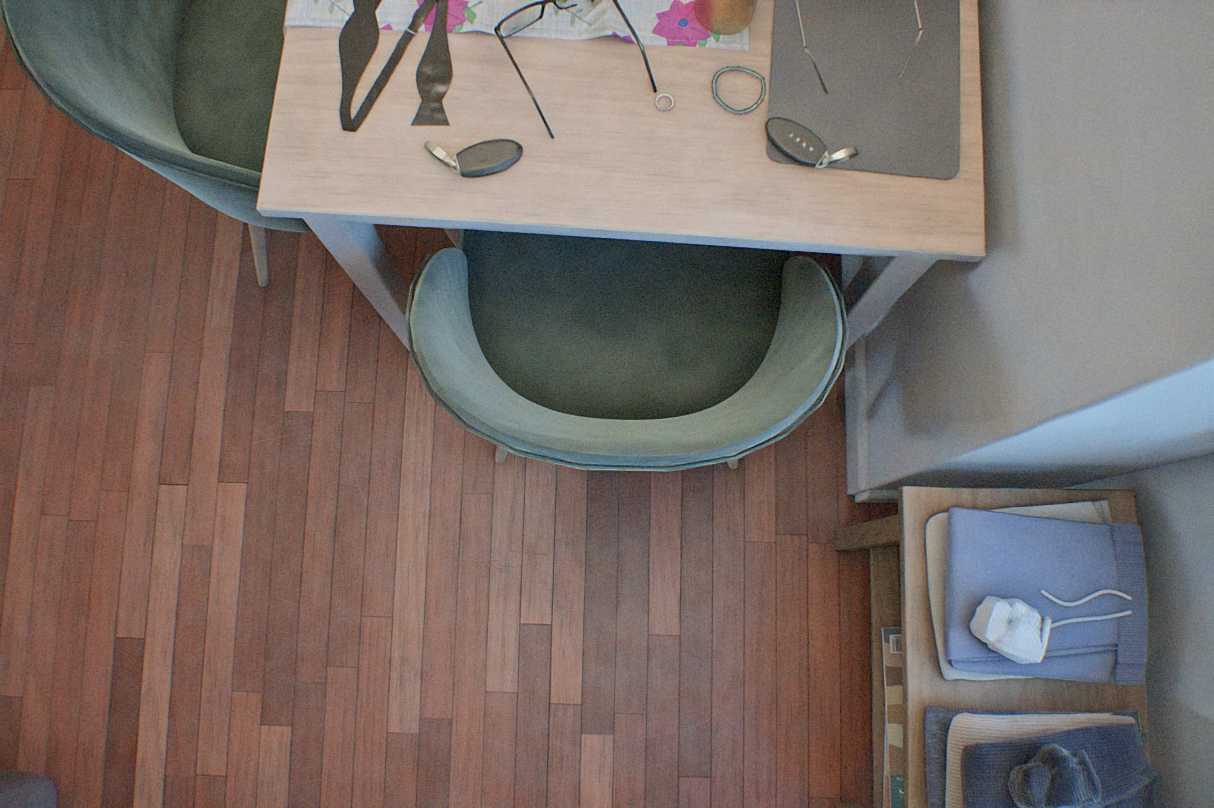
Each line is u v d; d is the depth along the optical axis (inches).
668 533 67.86
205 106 54.11
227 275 71.40
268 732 65.07
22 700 65.30
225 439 69.01
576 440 39.77
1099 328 34.27
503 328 51.62
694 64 42.59
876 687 60.22
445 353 43.51
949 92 42.27
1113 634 46.99
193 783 64.35
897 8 43.07
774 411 40.72
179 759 64.65
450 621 66.62
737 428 40.35
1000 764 42.54
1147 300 31.07
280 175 41.51
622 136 41.90
